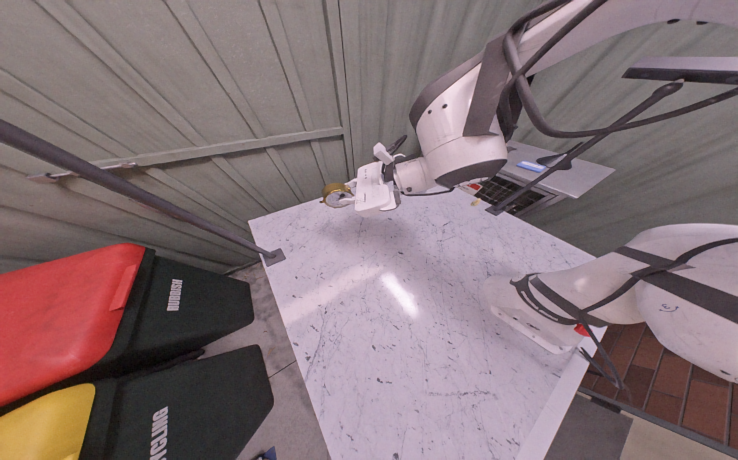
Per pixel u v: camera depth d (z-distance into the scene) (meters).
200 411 0.500
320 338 0.373
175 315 0.592
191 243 0.832
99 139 0.409
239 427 0.571
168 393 0.459
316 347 0.361
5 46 0.284
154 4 0.315
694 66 0.264
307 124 0.621
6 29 0.274
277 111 0.551
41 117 0.354
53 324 0.378
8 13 0.266
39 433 0.278
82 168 0.163
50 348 0.350
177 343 0.590
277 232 0.595
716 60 0.253
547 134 0.137
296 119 0.599
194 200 0.648
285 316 0.403
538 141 0.888
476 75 0.160
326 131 0.669
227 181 0.661
